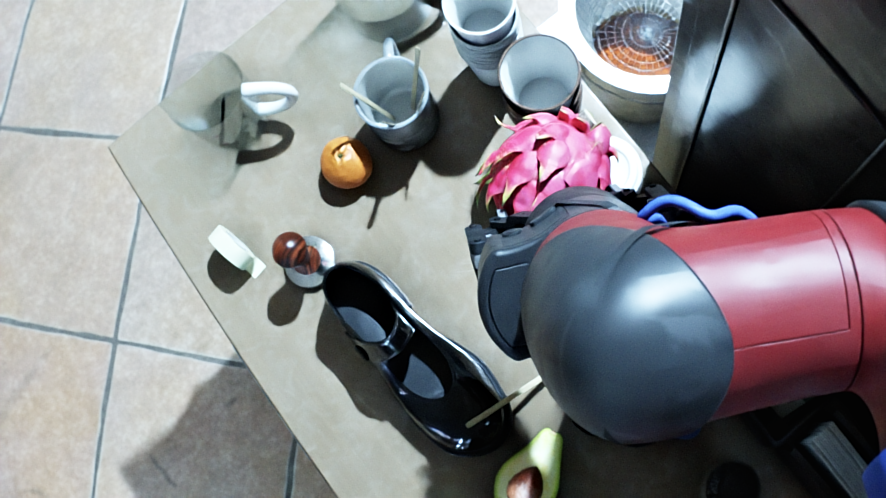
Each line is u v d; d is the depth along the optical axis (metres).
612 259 0.401
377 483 1.041
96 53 2.177
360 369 1.066
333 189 1.109
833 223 0.406
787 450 0.914
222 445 1.959
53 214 2.118
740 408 0.408
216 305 1.105
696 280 0.388
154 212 1.139
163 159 1.150
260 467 1.938
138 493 1.968
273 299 1.096
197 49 2.133
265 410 1.958
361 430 1.054
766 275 0.392
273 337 1.088
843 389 0.412
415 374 1.032
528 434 1.026
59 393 2.037
